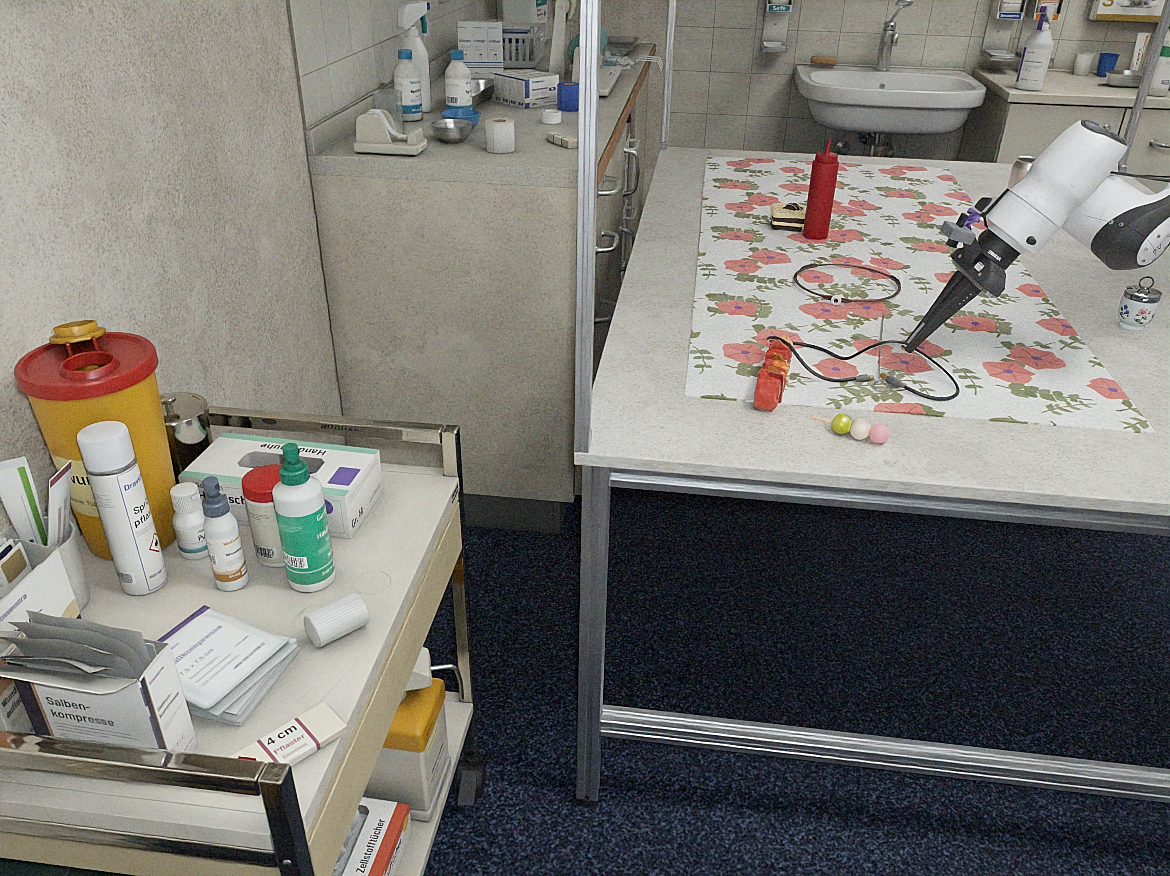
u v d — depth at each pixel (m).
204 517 1.119
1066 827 1.593
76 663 0.766
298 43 1.789
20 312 1.115
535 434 2.153
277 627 1.033
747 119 3.490
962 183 2.445
